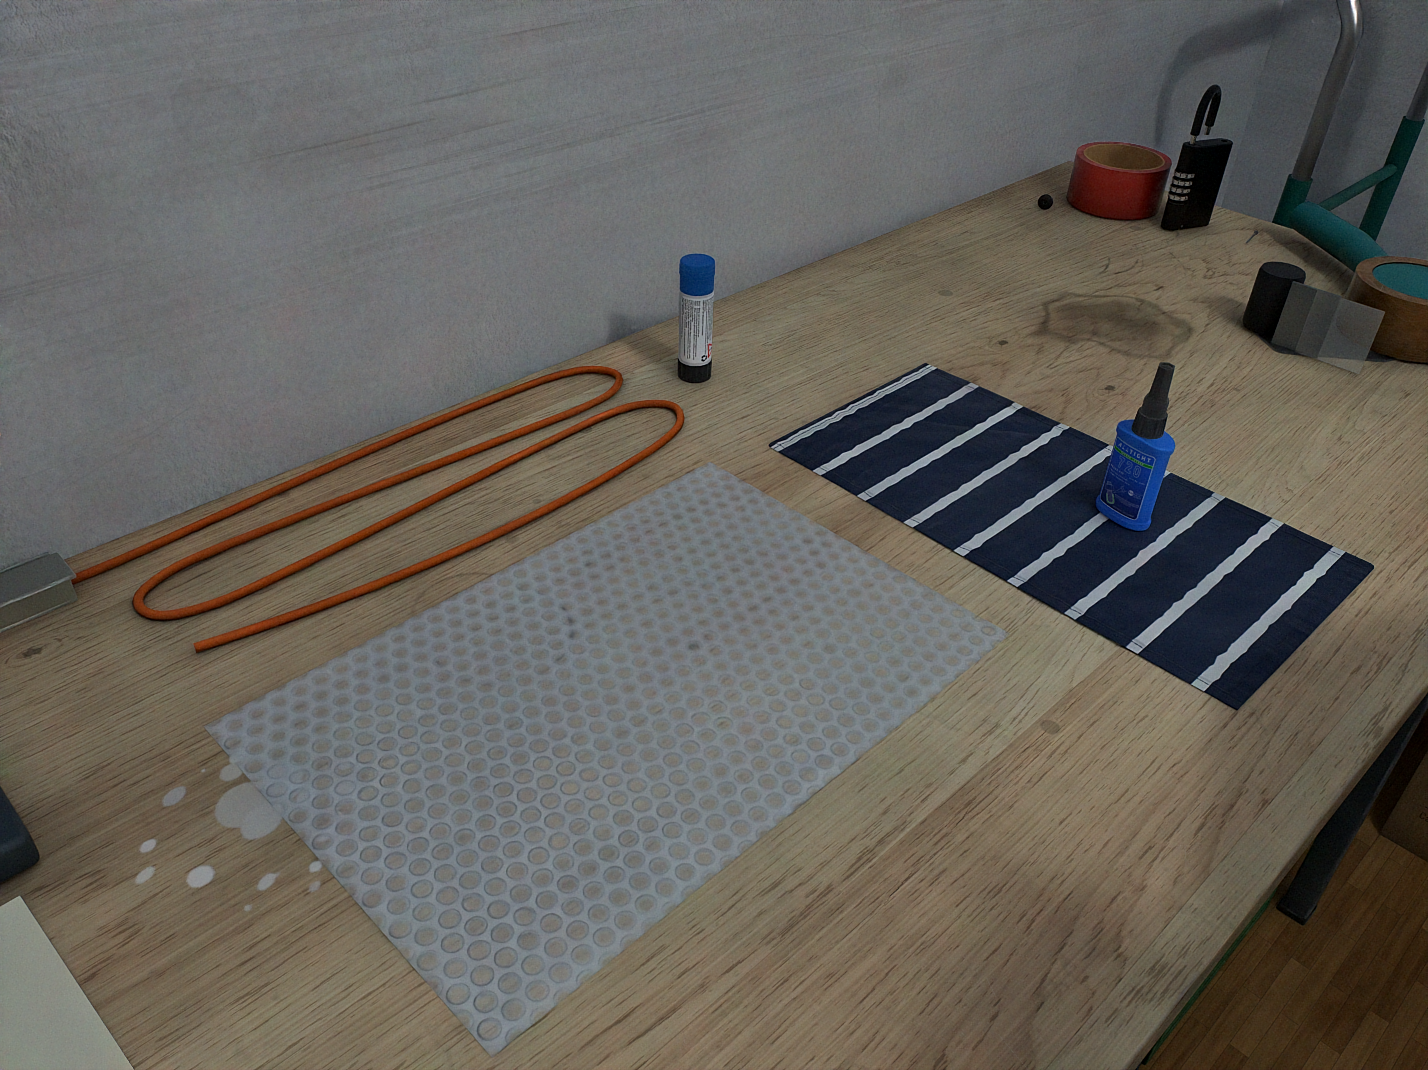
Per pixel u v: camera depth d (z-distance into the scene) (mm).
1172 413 867
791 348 932
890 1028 467
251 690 608
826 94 994
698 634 654
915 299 1011
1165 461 711
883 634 658
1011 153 1243
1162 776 579
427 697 608
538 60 777
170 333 685
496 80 762
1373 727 611
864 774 574
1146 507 731
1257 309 962
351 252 745
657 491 765
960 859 535
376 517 733
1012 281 1047
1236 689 630
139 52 605
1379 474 808
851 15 971
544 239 850
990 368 915
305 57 667
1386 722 614
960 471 794
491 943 493
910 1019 471
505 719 597
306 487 757
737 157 952
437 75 730
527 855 530
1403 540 746
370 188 733
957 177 1191
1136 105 1389
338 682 615
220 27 628
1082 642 658
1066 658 647
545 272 865
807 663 637
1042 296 1024
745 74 916
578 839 538
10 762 565
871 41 1003
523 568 697
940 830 548
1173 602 687
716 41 880
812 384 886
